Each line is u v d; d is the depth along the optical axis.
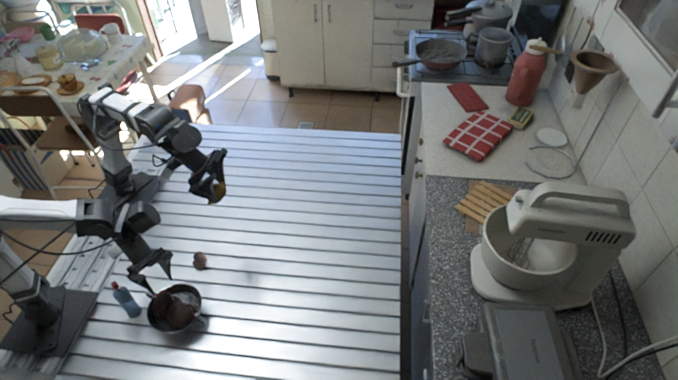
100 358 1.112
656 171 1.032
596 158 1.334
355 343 1.116
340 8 2.720
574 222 0.896
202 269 1.292
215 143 1.720
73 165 2.818
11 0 2.547
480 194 1.337
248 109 3.223
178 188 1.542
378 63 2.968
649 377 0.942
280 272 1.278
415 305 1.752
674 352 0.917
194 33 4.178
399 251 1.322
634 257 1.096
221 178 1.190
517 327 0.936
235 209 1.463
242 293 1.230
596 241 0.919
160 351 1.111
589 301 1.056
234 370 1.073
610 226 0.887
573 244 0.998
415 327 1.691
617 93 1.233
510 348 0.903
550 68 1.758
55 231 2.414
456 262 1.180
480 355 0.912
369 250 1.328
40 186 2.625
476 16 1.949
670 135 0.566
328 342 1.120
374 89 3.119
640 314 1.052
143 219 0.989
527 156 1.485
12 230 2.426
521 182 1.397
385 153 1.651
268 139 1.730
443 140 1.514
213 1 3.730
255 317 1.176
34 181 2.593
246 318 1.176
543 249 1.105
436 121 1.640
